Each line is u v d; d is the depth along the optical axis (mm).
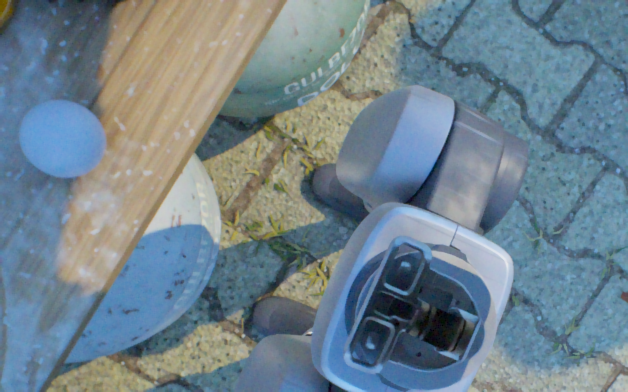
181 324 1209
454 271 453
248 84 933
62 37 438
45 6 435
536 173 1286
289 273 1232
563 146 1293
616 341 1329
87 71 441
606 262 1318
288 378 558
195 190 944
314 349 502
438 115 549
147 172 450
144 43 445
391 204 502
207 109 453
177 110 450
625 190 1314
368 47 1227
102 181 446
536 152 1284
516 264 1291
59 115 404
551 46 1277
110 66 443
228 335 1222
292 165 1220
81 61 440
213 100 453
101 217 448
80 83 441
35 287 444
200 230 949
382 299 447
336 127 1228
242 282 1220
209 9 450
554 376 1315
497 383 1301
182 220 917
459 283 443
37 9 435
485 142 555
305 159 1224
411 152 546
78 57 440
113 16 441
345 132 1230
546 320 1306
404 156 548
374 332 436
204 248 974
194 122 452
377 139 569
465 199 541
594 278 1315
